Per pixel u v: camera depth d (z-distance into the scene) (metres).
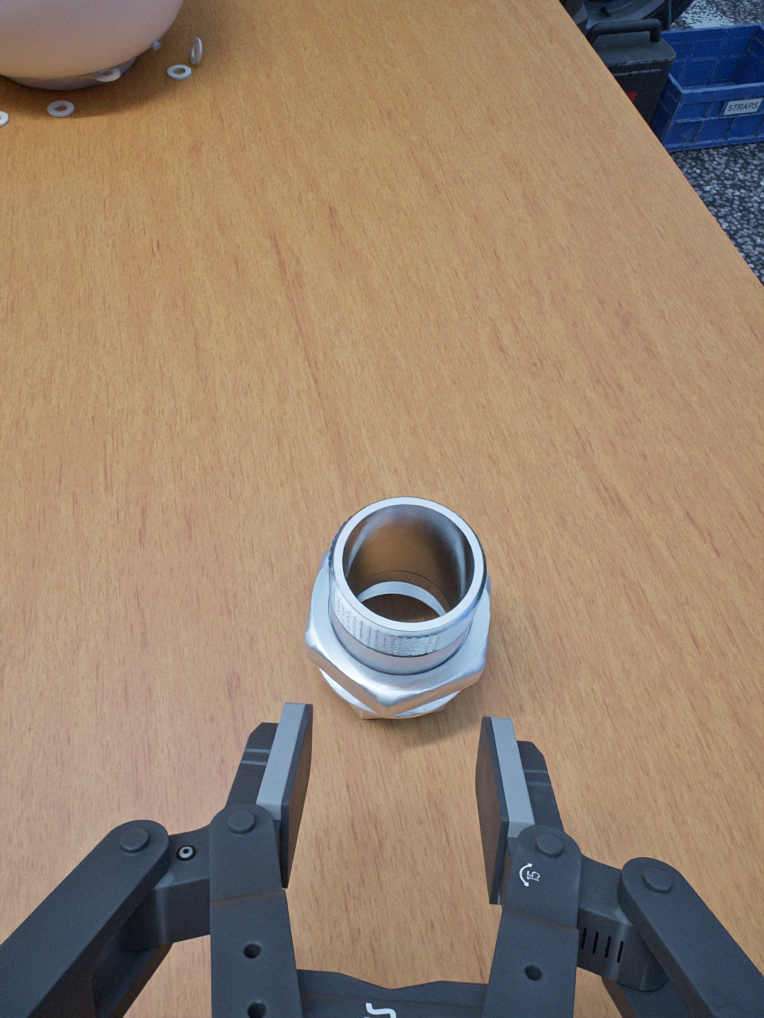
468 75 0.489
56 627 0.270
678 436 0.333
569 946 0.107
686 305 0.380
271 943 0.105
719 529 0.307
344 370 0.344
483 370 0.348
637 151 0.452
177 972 0.215
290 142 0.439
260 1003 0.097
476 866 0.234
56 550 0.287
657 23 1.719
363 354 0.350
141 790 0.242
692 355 0.361
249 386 0.336
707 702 0.267
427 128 0.454
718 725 0.263
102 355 0.342
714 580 0.294
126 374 0.336
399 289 0.375
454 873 0.233
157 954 0.129
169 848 0.129
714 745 0.259
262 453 0.316
